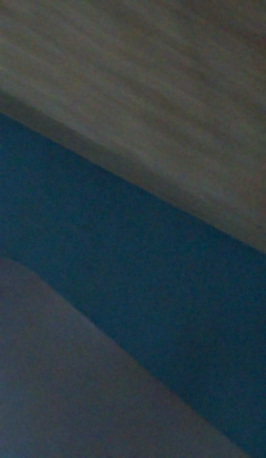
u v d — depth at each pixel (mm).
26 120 232
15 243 240
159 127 232
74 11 227
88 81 226
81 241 247
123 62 230
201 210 246
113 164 238
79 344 59
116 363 64
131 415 55
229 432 259
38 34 222
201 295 260
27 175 243
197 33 240
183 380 255
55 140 238
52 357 52
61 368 52
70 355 55
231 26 244
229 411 260
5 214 240
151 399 63
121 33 231
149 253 255
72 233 246
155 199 257
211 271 262
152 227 256
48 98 221
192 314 258
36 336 53
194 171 235
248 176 242
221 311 262
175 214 259
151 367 251
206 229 263
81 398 50
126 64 231
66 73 224
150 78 233
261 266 269
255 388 264
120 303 250
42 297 64
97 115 226
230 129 241
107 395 54
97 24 229
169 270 257
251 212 241
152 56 234
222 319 262
